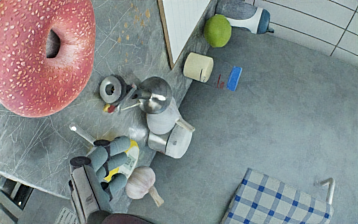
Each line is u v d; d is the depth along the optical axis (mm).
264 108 562
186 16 354
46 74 118
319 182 461
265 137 526
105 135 257
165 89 276
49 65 123
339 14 546
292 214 371
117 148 186
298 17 632
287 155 501
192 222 449
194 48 472
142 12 237
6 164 132
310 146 506
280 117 547
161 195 480
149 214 462
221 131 541
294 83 592
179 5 312
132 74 269
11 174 138
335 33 606
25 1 86
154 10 260
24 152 147
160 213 462
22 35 91
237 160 506
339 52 655
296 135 522
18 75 97
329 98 563
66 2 110
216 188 480
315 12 586
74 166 140
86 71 157
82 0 122
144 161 419
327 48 669
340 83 584
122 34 219
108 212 106
